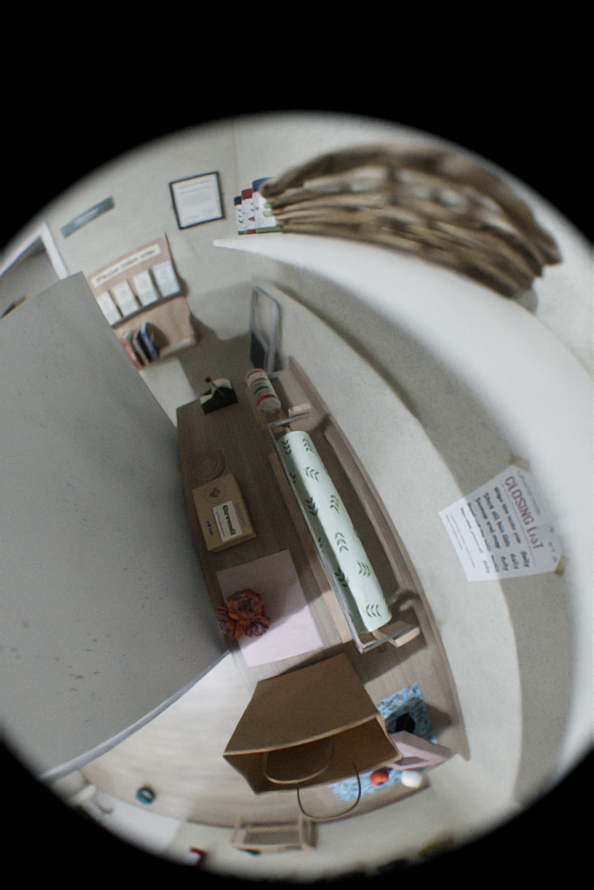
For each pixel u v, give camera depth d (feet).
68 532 0.632
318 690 1.078
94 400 0.991
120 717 0.387
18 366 0.289
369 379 1.359
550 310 0.167
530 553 0.563
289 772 0.589
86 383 0.887
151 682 0.727
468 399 0.701
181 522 2.078
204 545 1.974
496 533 0.756
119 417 1.320
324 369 1.959
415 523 1.479
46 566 0.438
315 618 1.732
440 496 1.124
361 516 2.059
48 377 0.534
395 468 1.510
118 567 0.915
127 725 0.380
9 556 0.263
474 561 0.942
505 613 0.721
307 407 1.719
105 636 0.620
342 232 0.224
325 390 2.163
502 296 0.197
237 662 1.573
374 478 1.897
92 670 0.435
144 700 0.587
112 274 1.387
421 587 1.584
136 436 1.567
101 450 1.065
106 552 0.864
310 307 1.576
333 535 1.488
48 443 0.574
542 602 0.484
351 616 1.335
